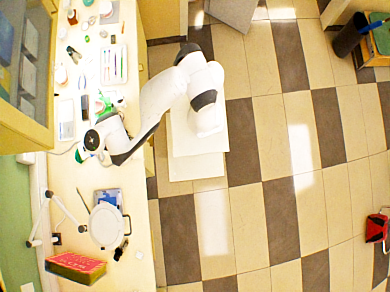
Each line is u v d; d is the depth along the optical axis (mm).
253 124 2549
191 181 2438
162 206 2390
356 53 2740
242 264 2328
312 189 2466
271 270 2325
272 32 2720
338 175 2498
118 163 1130
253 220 2400
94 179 1524
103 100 1552
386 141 2583
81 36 1671
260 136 2532
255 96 2596
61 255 1305
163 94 1010
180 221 2374
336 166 2513
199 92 1042
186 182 2434
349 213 2436
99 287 1417
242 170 2472
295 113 2585
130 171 1543
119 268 1445
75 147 1550
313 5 2809
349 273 2327
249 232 2380
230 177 2457
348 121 2598
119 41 1673
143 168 1550
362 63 2724
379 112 2636
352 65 2711
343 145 2552
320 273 2327
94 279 1223
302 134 2553
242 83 2611
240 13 2446
